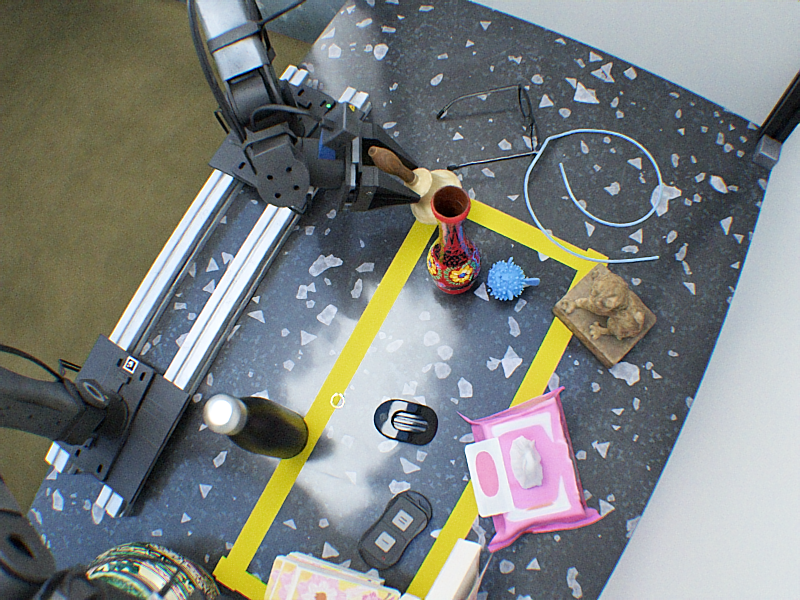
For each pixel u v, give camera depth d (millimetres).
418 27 1079
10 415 587
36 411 626
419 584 802
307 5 1807
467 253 807
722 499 550
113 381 874
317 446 874
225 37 691
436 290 927
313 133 976
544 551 799
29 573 337
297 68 1077
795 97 801
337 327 924
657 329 875
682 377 850
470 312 912
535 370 876
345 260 955
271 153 676
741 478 530
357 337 917
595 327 845
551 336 889
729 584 432
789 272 655
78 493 883
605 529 799
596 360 872
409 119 1020
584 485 821
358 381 897
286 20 1949
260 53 704
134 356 932
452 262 809
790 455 448
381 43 1075
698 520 583
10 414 586
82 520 869
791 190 769
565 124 990
